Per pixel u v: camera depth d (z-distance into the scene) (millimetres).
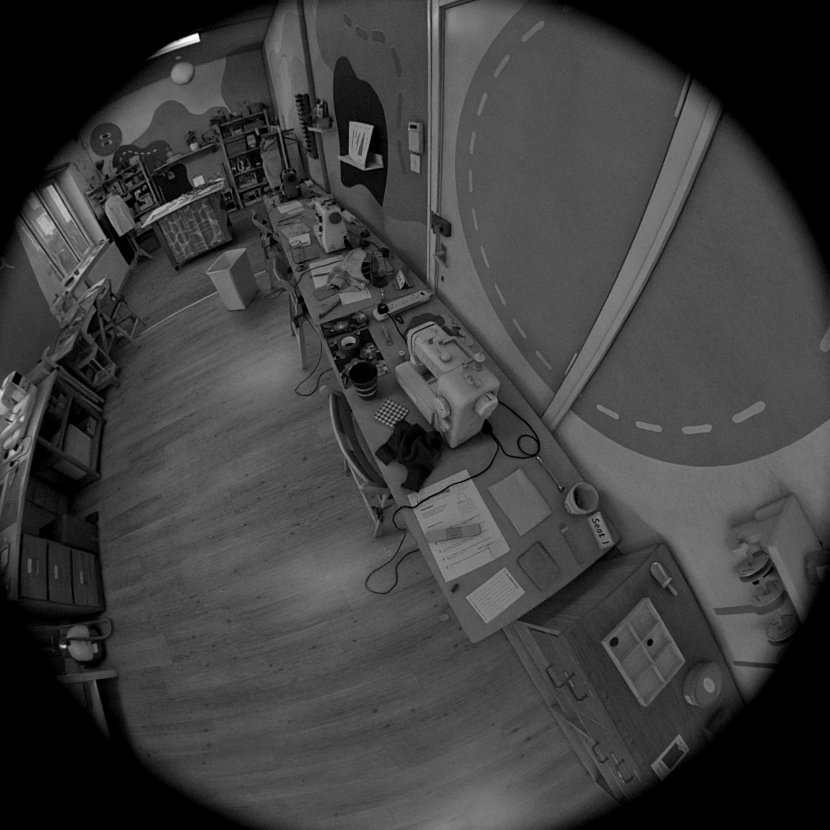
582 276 687
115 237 3141
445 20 440
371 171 1511
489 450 1031
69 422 1833
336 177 2154
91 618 1128
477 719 1042
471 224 1007
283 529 1602
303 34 1106
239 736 921
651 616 565
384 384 1182
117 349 2546
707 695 368
